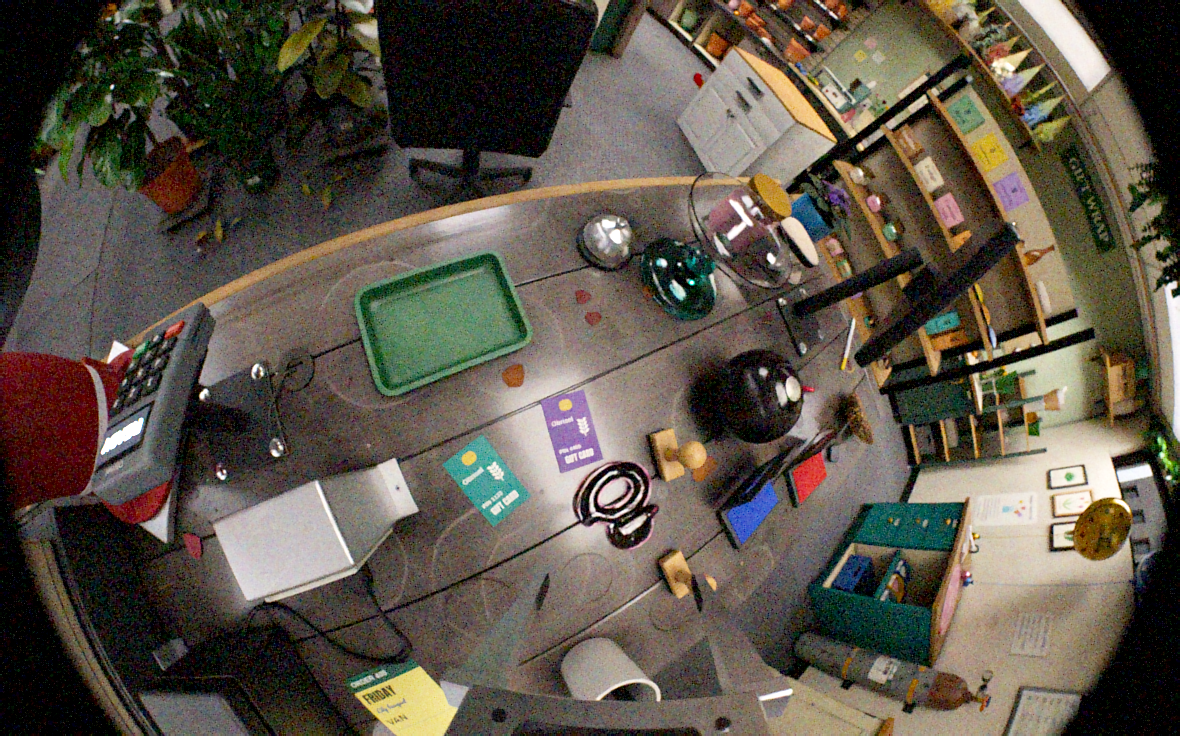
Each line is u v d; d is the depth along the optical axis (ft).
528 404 1.182
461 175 4.200
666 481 1.244
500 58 1.919
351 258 1.056
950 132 2.546
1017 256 2.105
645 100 7.010
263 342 0.860
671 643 1.114
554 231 1.402
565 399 1.232
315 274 0.988
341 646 0.696
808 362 1.852
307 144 3.733
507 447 1.117
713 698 0.266
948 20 2.562
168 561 0.466
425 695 0.740
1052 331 3.689
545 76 2.166
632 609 1.107
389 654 0.755
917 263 1.122
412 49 1.638
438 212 1.229
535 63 2.009
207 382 0.728
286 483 0.794
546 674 0.920
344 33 2.344
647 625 1.106
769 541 1.418
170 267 2.455
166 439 0.326
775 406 1.127
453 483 1.020
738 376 1.220
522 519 1.069
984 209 2.696
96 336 1.542
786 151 5.539
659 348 1.448
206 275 2.763
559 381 1.244
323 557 0.457
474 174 4.242
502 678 0.370
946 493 5.957
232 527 0.384
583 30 1.702
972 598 2.894
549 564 1.056
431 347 1.094
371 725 0.609
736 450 1.466
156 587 0.390
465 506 1.014
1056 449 3.309
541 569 1.041
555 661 0.949
